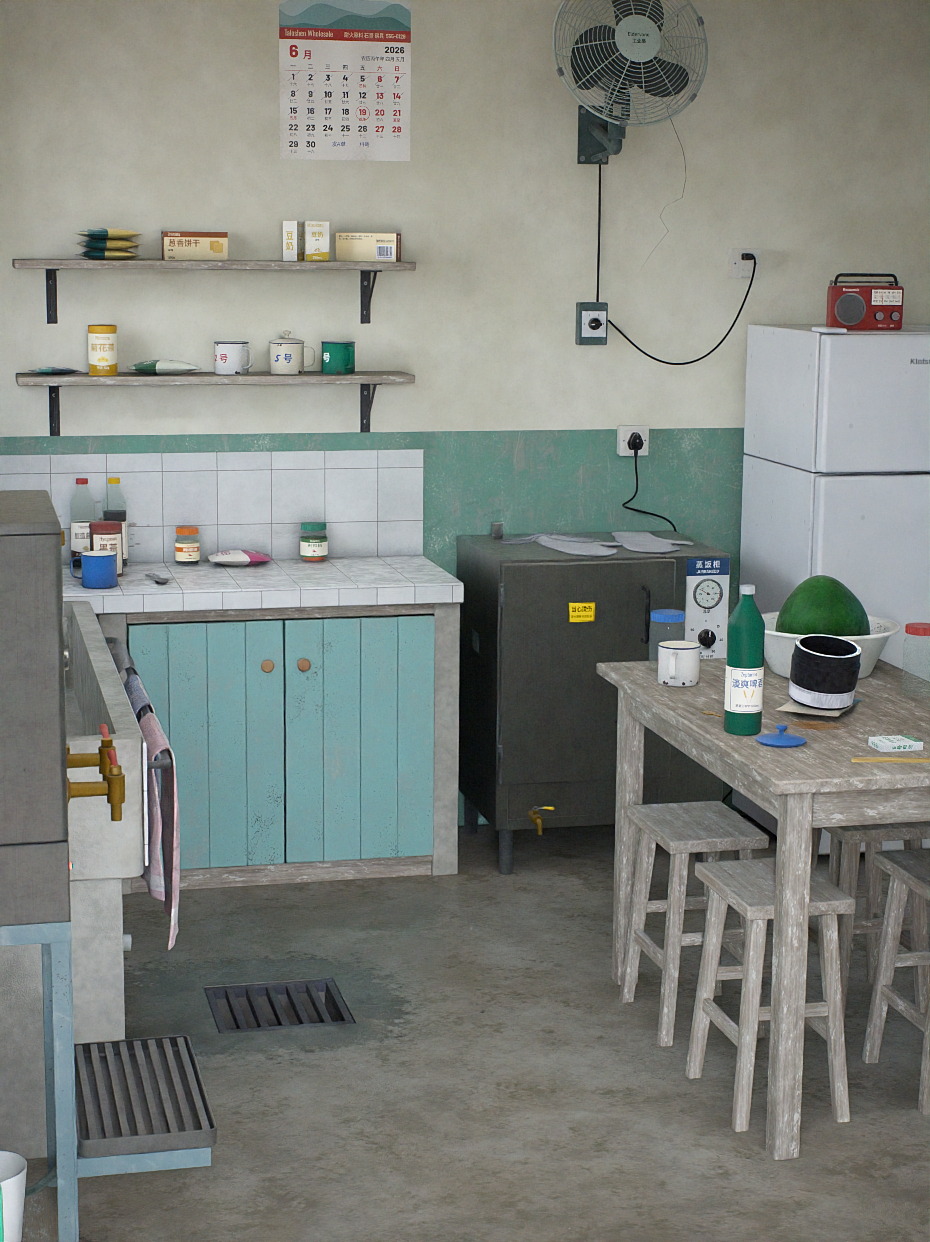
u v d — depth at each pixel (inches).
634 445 239.21
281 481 233.09
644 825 182.18
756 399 238.39
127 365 227.34
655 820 182.05
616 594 221.82
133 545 230.61
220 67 224.10
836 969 162.39
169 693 215.07
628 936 188.06
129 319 226.54
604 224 236.60
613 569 221.26
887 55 240.67
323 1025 182.98
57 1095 124.55
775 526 234.12
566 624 221.14
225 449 231.34
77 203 223.20
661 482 243.48
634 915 186.96
